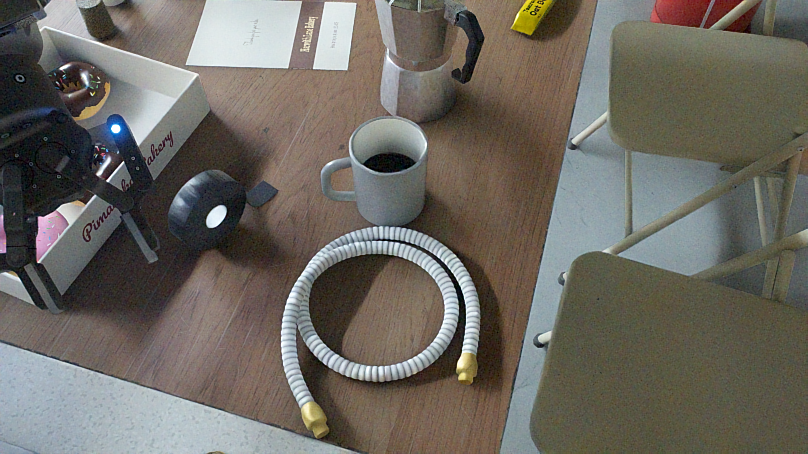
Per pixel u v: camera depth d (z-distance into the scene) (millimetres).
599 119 1696
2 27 399
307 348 670
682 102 1270
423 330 681
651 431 919
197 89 813
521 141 824
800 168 1188
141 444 498
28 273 463
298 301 670
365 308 695
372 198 710
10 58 461
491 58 908
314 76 889
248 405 638
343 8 967
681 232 1639
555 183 787
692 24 1926
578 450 904
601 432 918
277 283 712
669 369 969
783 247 979
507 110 853
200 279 716
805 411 933
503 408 635
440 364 660
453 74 757
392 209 720
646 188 1716
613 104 1269
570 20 952
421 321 687
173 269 723
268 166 803
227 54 913
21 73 462
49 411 512
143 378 653
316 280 714
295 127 838
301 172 797
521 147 818
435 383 649
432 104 823
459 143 822
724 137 1220
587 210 1678
